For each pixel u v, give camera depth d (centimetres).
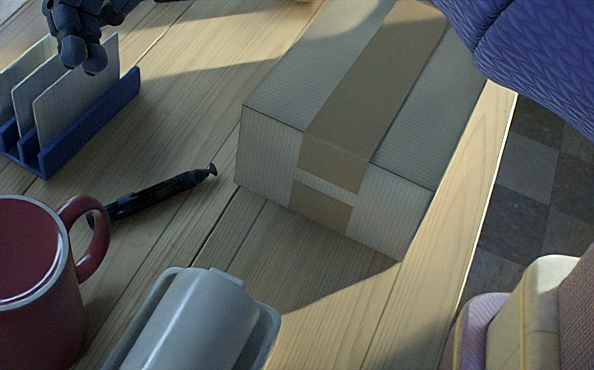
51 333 39.2
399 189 48.0
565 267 90.9
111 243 50.5
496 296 106.5
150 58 63.6
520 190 185.5
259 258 51.6
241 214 53.9
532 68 28.3
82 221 51.3
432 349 48.7
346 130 48.9
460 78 54.6
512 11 27.6
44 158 50.9
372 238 52.7
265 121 49.4
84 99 55.0
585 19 26.2
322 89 51.4
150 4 68.8
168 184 52.9
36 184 52.7
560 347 82.9
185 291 40.9
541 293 87.6
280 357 46.7
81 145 55.3
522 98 210.5
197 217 53.1
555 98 28.3
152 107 59.7
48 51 54.6
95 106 54.7
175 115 59.5
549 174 191.1
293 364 46.5
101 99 55.3
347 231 53.4
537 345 82.8
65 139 52.5
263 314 45.1
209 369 38.6
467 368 97.9
